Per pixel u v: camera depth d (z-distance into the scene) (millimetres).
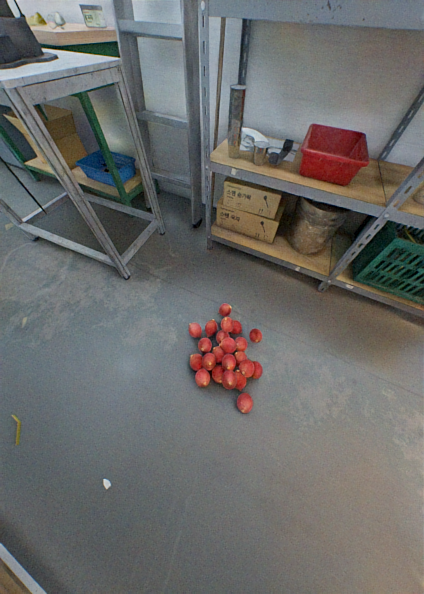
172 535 596
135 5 933
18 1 1143
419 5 406
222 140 1205
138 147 928
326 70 819
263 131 1076
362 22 449
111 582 544
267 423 768
